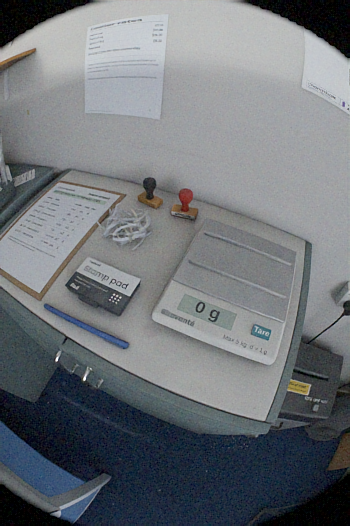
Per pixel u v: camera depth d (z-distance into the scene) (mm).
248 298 371
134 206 554
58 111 519
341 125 275
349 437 695
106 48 327
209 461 864
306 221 475
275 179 445
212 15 194
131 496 700
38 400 1018
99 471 797
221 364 343
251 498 643
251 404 301
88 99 461
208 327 349
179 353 354
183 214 520
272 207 497
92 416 1008
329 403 558
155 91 399
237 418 291
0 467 226
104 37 297
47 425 932
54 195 583
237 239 447
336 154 328
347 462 472
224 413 297
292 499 525
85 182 621
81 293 394
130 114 463
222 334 341
